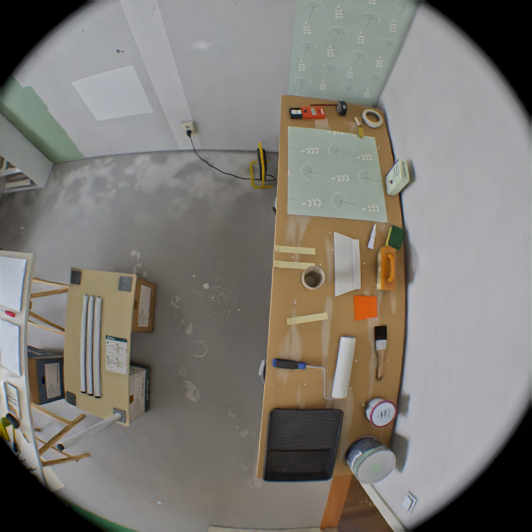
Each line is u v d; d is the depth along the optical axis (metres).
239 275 1.853
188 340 1.764
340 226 1.120
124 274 1.479
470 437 0.465
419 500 0.546
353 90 1.308
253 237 1.908
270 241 1.900
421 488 0.574
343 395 0.922
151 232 1.928
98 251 1.905
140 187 2.011
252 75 1.294
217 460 1.570
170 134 1.863
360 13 0.774
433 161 0.851
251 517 1.437
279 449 0.903
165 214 1.956
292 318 1.043
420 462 0.657
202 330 1.778
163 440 1.601
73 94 1.281
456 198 0.722
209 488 1.509
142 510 1.423
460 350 0.644
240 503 1.475
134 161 2.068
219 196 1.978
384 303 1.049
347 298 1.057
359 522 1.375
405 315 1.063
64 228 1.956
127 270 1.870
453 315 0.715
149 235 1.923
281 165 1.184
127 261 1.885
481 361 0.530
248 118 1.680
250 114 1.639
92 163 2.086
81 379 1.304
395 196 1.150
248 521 1.425
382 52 0.978
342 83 1.271
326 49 1.048
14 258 1.120
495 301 0.516
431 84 0.754
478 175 0.589
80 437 0.852
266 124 1.732
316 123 1.238
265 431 0.947
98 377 1.322
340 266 1.080
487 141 0.517
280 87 1.375
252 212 1.947
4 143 1.346
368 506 1.419
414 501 0.561
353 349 0.965
